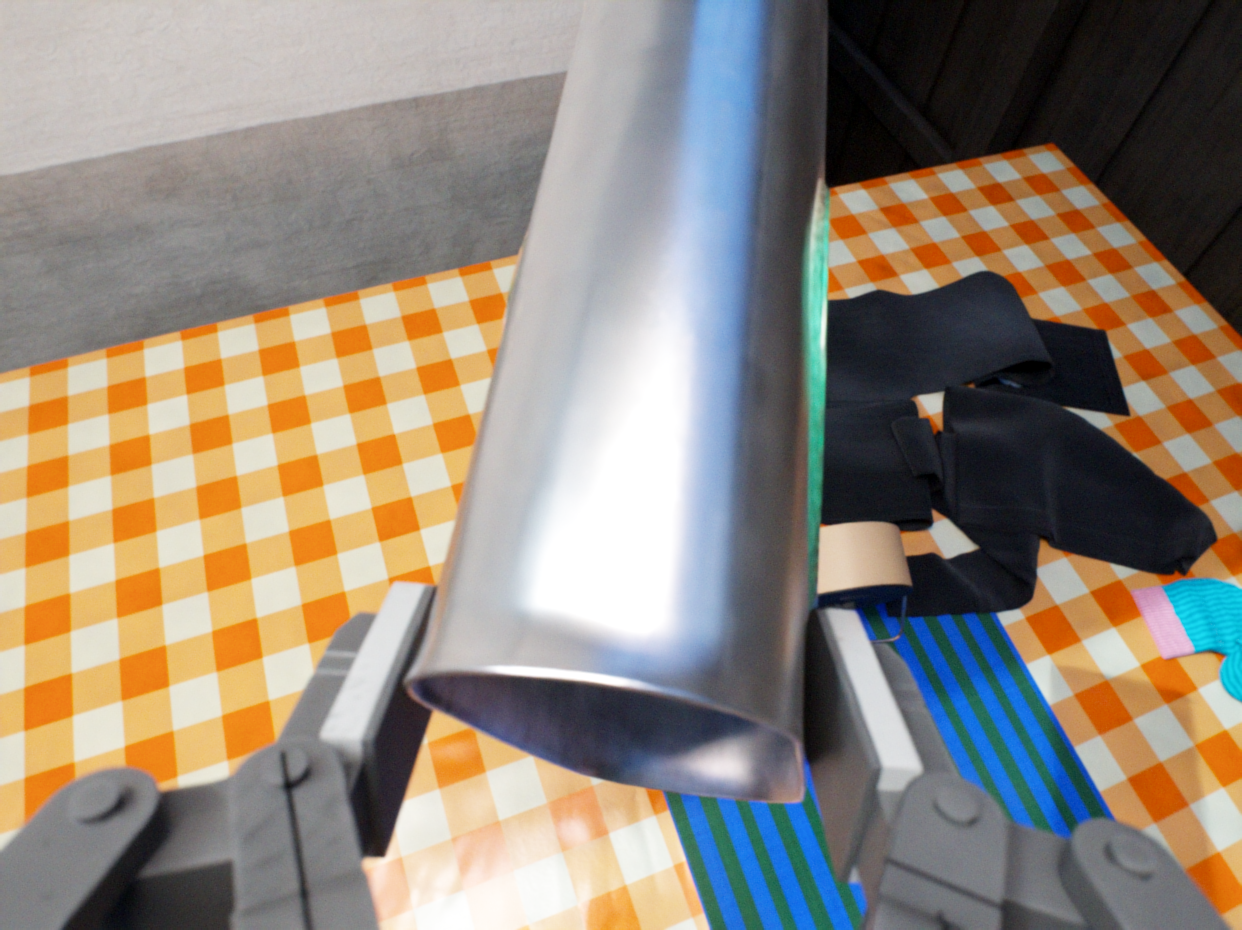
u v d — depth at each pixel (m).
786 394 0.118
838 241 0.900
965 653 0.646
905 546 0.698
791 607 0.108
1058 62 1.418
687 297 0.114
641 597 0.094
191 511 0.677
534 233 0.134
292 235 0.913
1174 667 0.652
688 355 0.110
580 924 0.531
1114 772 0.604
